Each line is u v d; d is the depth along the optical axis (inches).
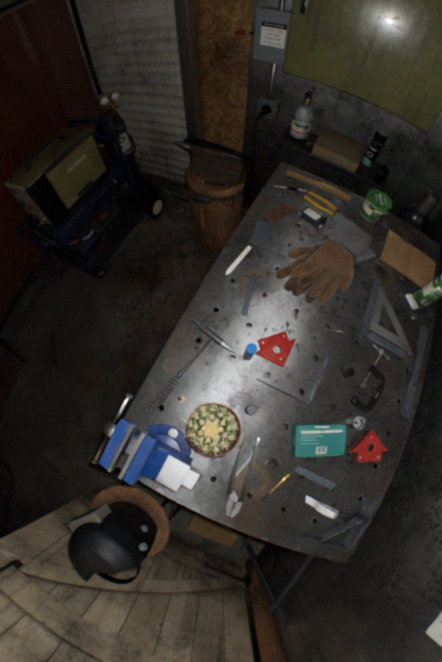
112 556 18.53
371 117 33.03
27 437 55.07
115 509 26.02
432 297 25.58
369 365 26.23
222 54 32.96
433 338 32.06
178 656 14.85
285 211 32.27
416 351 26.66
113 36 30.99
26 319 65.22
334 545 18.80
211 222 60.68
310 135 42.38
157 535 28.68
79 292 67.64
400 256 30.54
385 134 32.74
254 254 30.23
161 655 14.21
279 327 27.53
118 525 22.46
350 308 28.25
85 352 62.48
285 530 21.08
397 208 47.85
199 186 51.00
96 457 20.59
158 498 52.07
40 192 37.31
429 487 19.41
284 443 23.94
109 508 25.28
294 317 27.88
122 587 24.39
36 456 53.67
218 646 18.65
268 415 24.80
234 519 21.57
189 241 72.25
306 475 22.78
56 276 69.37
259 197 33.14
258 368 26.22
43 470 52.64
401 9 8.98
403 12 9.24
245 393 25.45
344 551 19.87
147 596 25.35
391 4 9.04
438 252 31.36
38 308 66.26
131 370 61.26
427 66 14.41
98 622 15.92
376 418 24.45
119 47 34.06
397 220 32.82
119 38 31.38
